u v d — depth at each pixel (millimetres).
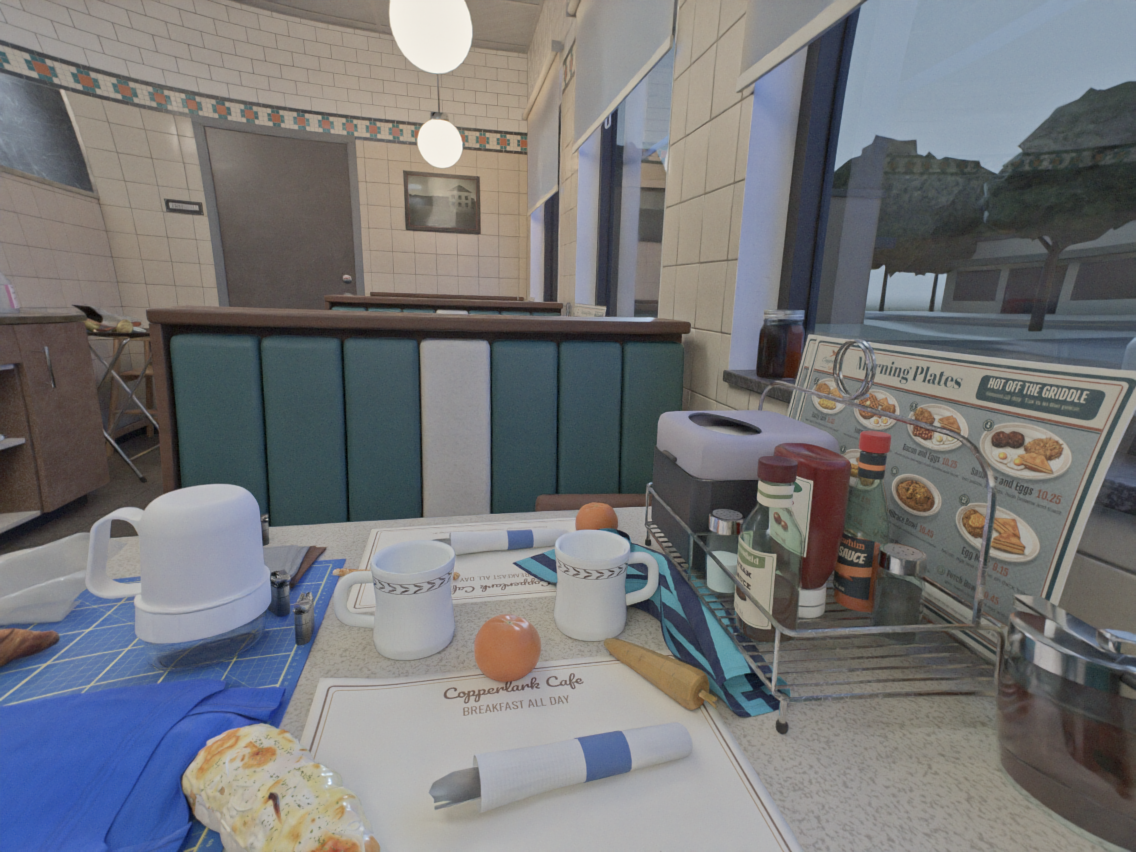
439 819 449
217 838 446
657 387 1477
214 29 4169
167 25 4132
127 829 455
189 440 1291
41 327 2810
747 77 1206
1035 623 504
